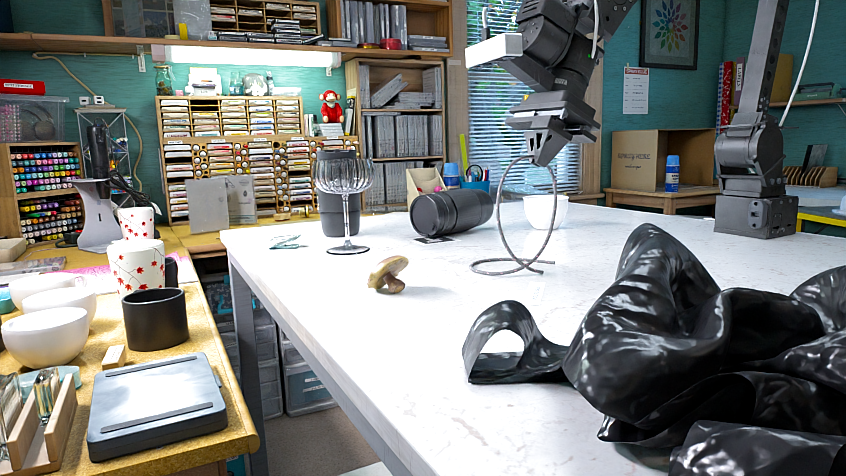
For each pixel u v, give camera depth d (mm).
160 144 1982
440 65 2463
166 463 517
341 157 981
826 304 390
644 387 291
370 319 539
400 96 2393
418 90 2577
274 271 755
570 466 288
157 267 899
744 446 232
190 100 2051
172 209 2036
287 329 653
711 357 302
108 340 835
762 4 876
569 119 674
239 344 1141
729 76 3383
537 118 670
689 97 3479
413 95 2421
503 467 289
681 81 3422
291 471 1739
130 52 1976
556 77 679
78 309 786
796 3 3131
